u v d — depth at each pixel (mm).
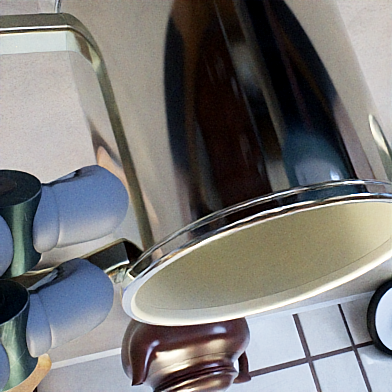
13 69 272
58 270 130
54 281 125
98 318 128
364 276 721
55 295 123
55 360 654
